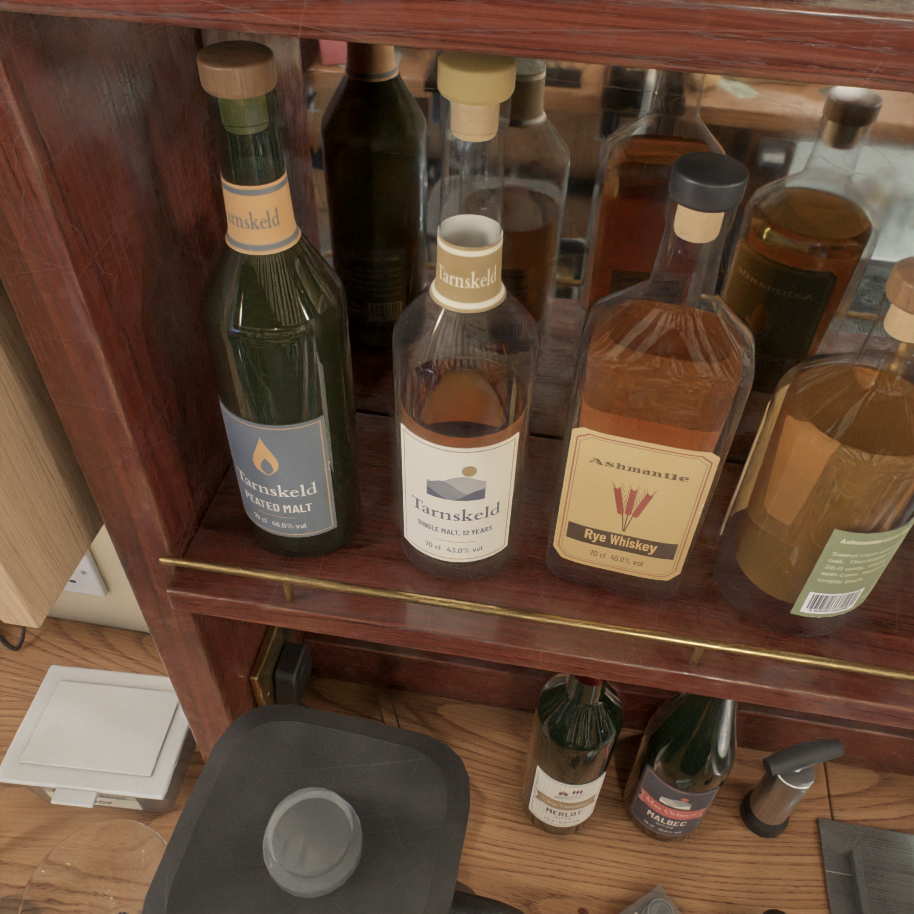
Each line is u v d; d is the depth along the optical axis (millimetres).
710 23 251
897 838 818
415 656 867
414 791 426
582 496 478
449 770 436
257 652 731
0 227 371
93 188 389
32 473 472
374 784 428
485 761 866
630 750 879
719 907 772
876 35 246
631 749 880
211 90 356
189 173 482
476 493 474
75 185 375
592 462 457
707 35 253
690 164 365
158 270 461
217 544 552
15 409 449
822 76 256
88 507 536
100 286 406
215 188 519
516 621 516
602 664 501
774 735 854
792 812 837
